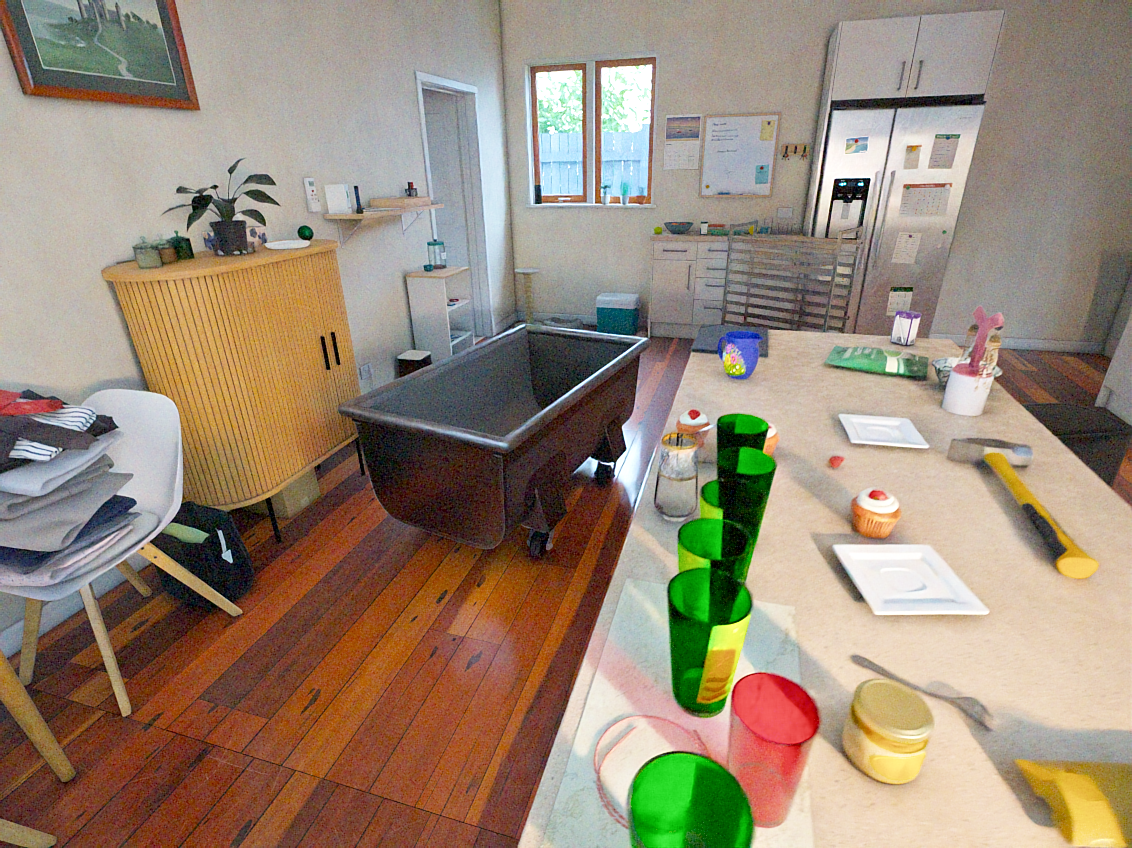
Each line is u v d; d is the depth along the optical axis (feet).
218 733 5.439
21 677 5.929
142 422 6.168
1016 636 2.457
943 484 3.610
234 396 7.142
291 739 5.369
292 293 7.831
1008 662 2.332
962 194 12.888
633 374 9.642
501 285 18.242
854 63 12.859
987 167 14.494
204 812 4.772
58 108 6.299
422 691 5.836
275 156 9.194
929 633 2.481
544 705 5.661
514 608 6.907
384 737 5.372
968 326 16.006
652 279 16.774
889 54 12.626
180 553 6.665
